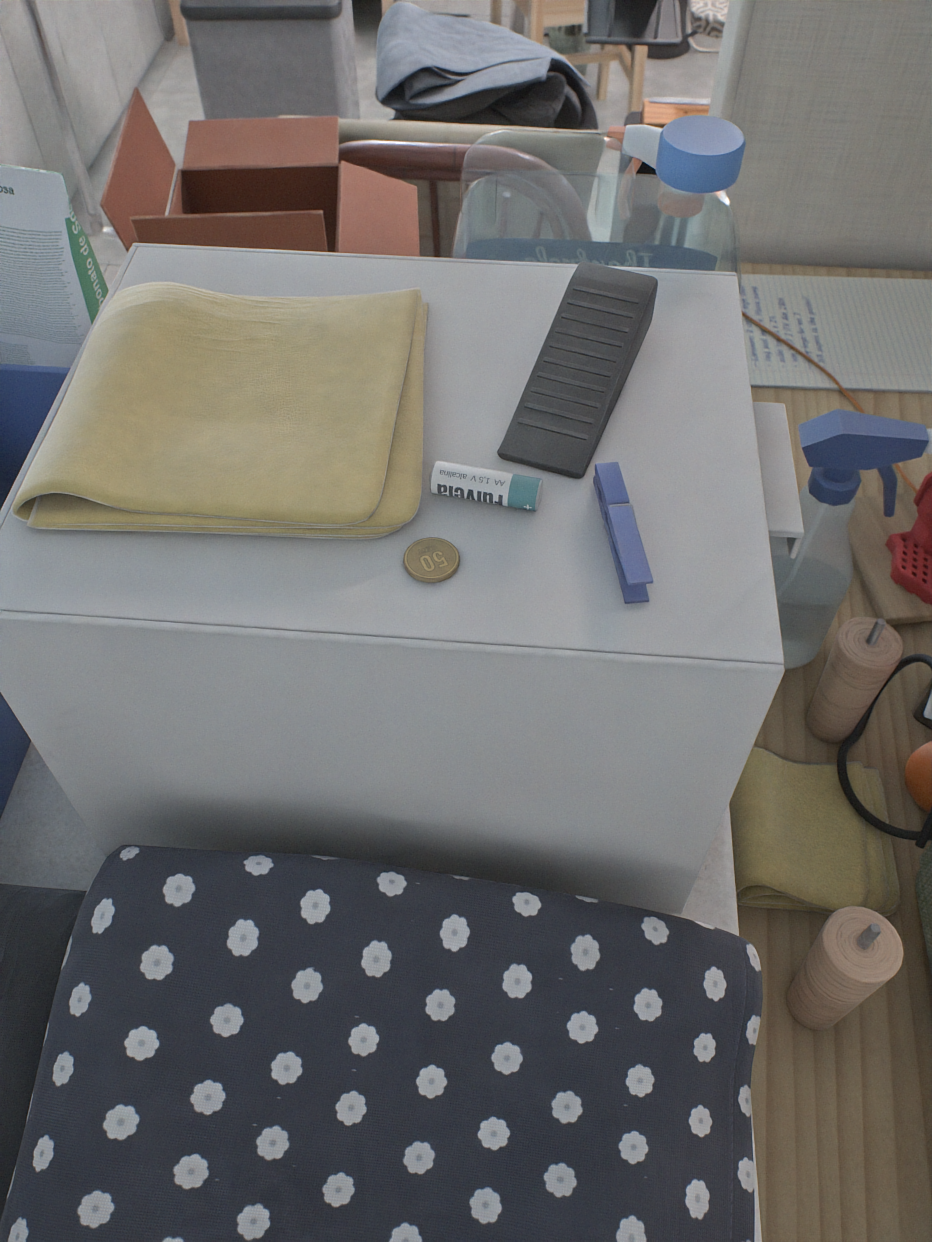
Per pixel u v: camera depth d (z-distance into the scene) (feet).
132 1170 1.427
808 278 4.188
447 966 1.600
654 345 1.750
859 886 2.580
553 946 1.622
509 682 1.417
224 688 1.493
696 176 1.934
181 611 1.405
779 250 4.341
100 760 1.698
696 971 1.659
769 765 2.761
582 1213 1.476
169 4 11.359
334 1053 1.541
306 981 1.553
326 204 4.304
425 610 1.406
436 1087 1.563
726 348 1.745
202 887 1.585
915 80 3.764
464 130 4.534
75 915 1.840
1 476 2.694
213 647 1.413
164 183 3.980
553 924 1.633
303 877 1.595
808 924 2.570
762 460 1.652
